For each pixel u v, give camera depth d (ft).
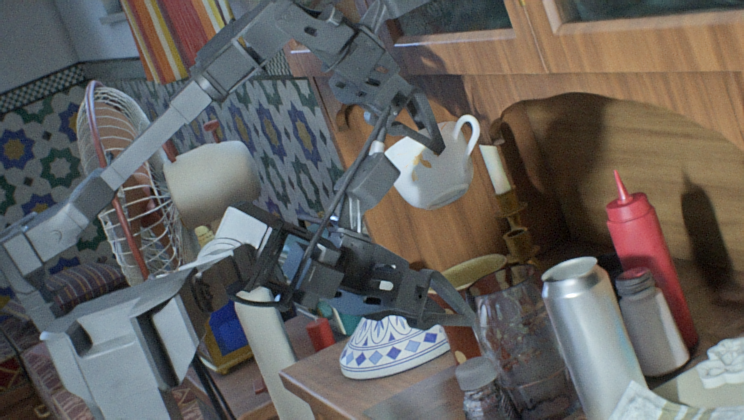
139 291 3.228
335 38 4.724
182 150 14.952
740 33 3.391
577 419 5.087
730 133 3.743
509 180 7.059
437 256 6.961
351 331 8.908
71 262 18.657
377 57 4.831
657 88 3.978
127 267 7.390
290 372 6.805
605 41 3.975
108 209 7.604
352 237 4.327
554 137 6.902
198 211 7.450
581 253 6.903
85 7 16.627
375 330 6.357
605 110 6.337
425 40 5.140
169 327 3.093
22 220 4.890
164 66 10.762
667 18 3.682
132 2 10.692
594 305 4.687
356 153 6.789
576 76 4.374
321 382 6.502
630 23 3.845
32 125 18.376
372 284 4.538
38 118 18.395
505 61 4.599
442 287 4.344
